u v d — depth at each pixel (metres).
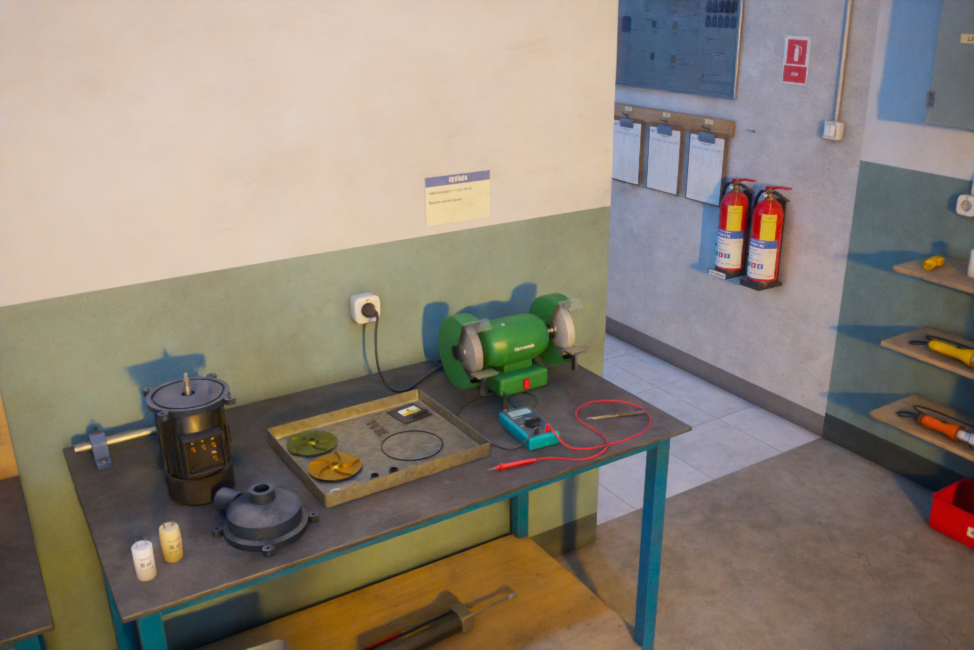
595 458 1.961
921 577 2.876
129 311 2.010
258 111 2.030
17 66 1.744
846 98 3.370
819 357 3.726
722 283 4.130
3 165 1.784
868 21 3.224
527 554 2.729
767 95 3.691
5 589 1.596
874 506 3.281
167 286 2.039
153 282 2.019
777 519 3.211
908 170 3.207
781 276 3.819
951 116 2.794
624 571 2.935
